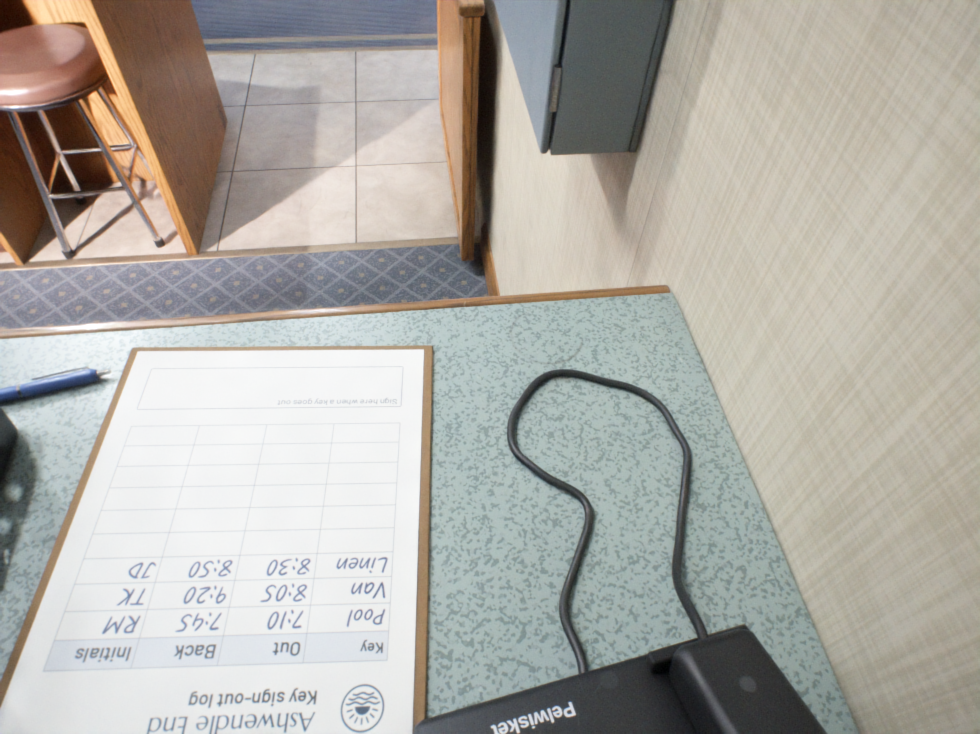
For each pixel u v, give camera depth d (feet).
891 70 0.965
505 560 1.321
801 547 1.298
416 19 9.322
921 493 0.971
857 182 1.056
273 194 6.727
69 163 6.525
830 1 1.088
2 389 1.499
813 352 1.209
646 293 1.821
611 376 1.628
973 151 0.838
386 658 1.183
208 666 1.164
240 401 1.522
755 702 0.973
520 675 1.187
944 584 0.941
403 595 1.255
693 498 1.424
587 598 1.279
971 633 0.900
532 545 1.344
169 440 1.450
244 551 1.298
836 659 1.211
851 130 1.061
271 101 7.832
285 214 6.536
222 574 1.268
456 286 5.987
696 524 1.386
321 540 1.318
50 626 1.196
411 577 1.277
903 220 0.965
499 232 5.235
